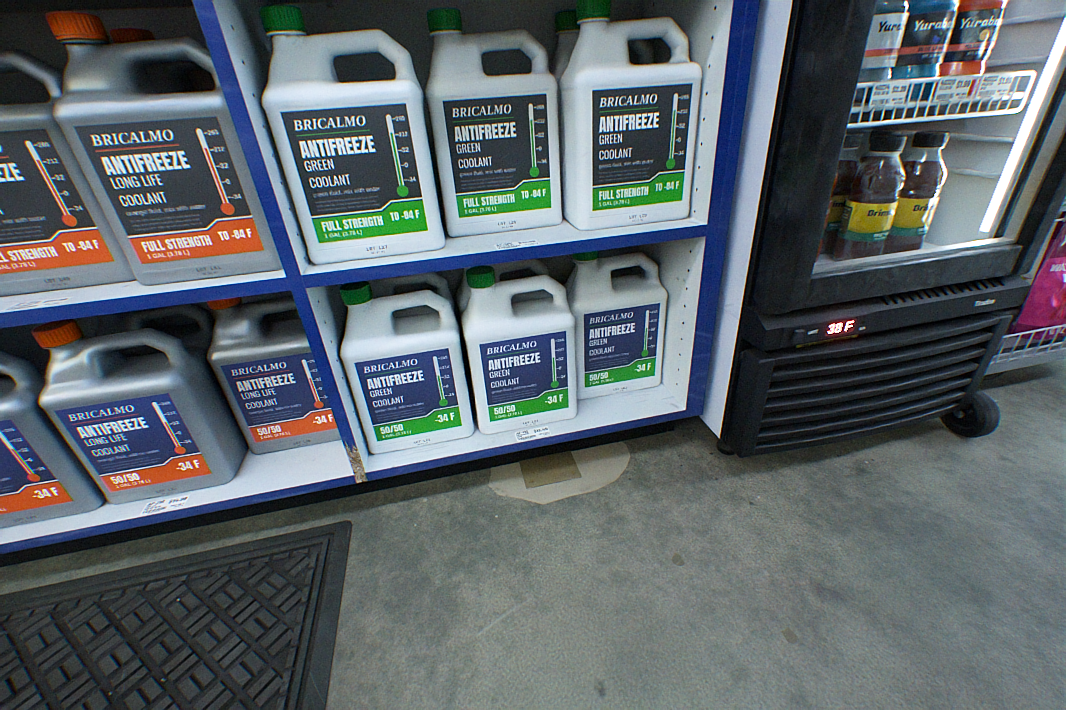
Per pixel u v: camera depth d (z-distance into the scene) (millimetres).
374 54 722
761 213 650
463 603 682
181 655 635
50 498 691
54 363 635
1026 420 955
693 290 757
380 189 599
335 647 638
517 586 701
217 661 626
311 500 870
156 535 830
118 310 565
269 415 782
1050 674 557
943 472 846
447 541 781
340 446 823
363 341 705
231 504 730
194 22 659
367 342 705
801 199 577
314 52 541
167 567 762
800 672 576
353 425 733
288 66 535
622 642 620
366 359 708
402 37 720
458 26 614
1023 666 566
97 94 502
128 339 652
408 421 776
